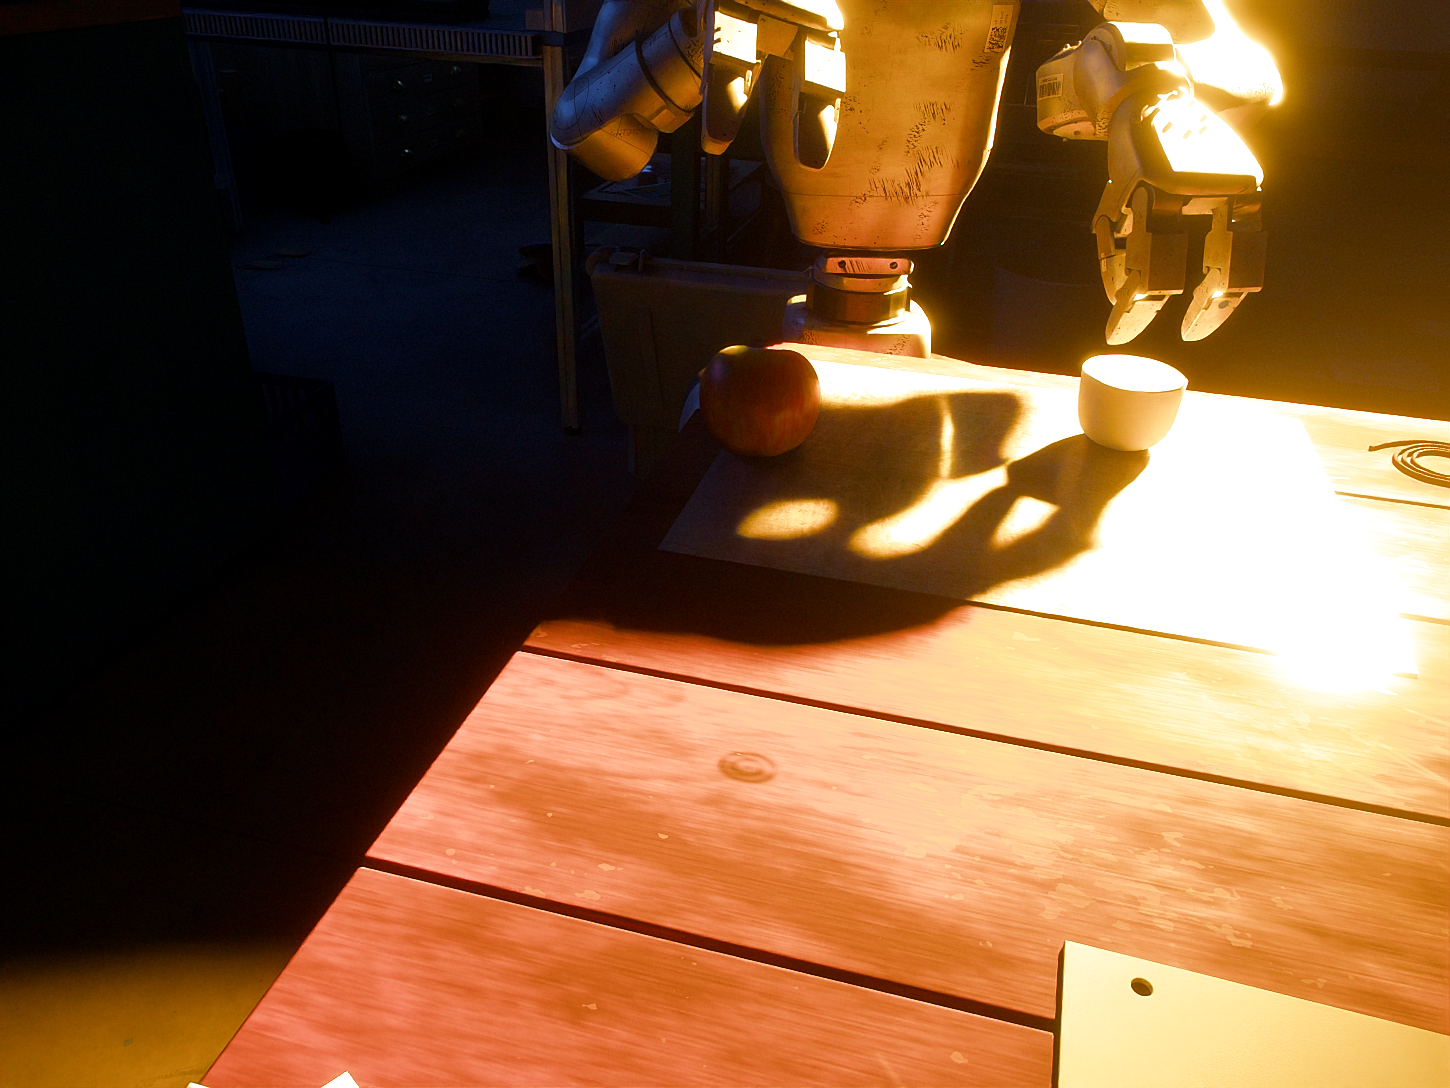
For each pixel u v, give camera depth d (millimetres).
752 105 2362
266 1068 321
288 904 1355
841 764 442
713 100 629
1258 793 435
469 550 2099
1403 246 2849
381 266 3671
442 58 2211
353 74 4163
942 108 865
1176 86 678
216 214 1805
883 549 588
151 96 1637
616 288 1954
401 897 377
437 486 2321
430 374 2859
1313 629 535
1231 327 2719
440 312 3284
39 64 1445
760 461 677
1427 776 447
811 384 656
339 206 4248
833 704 476
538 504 2266
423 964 353
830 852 401
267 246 3830
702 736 454
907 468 675
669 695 477
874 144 877
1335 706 485
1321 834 416
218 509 1926
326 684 1732
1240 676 502
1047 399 778
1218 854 406
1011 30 852
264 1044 327
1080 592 557
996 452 699
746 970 355
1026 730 464
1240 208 657
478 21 2246
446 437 2531
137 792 1513
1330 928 377
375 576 2009
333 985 346
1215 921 379
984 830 413
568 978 350
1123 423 679
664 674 492
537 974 351
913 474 668
